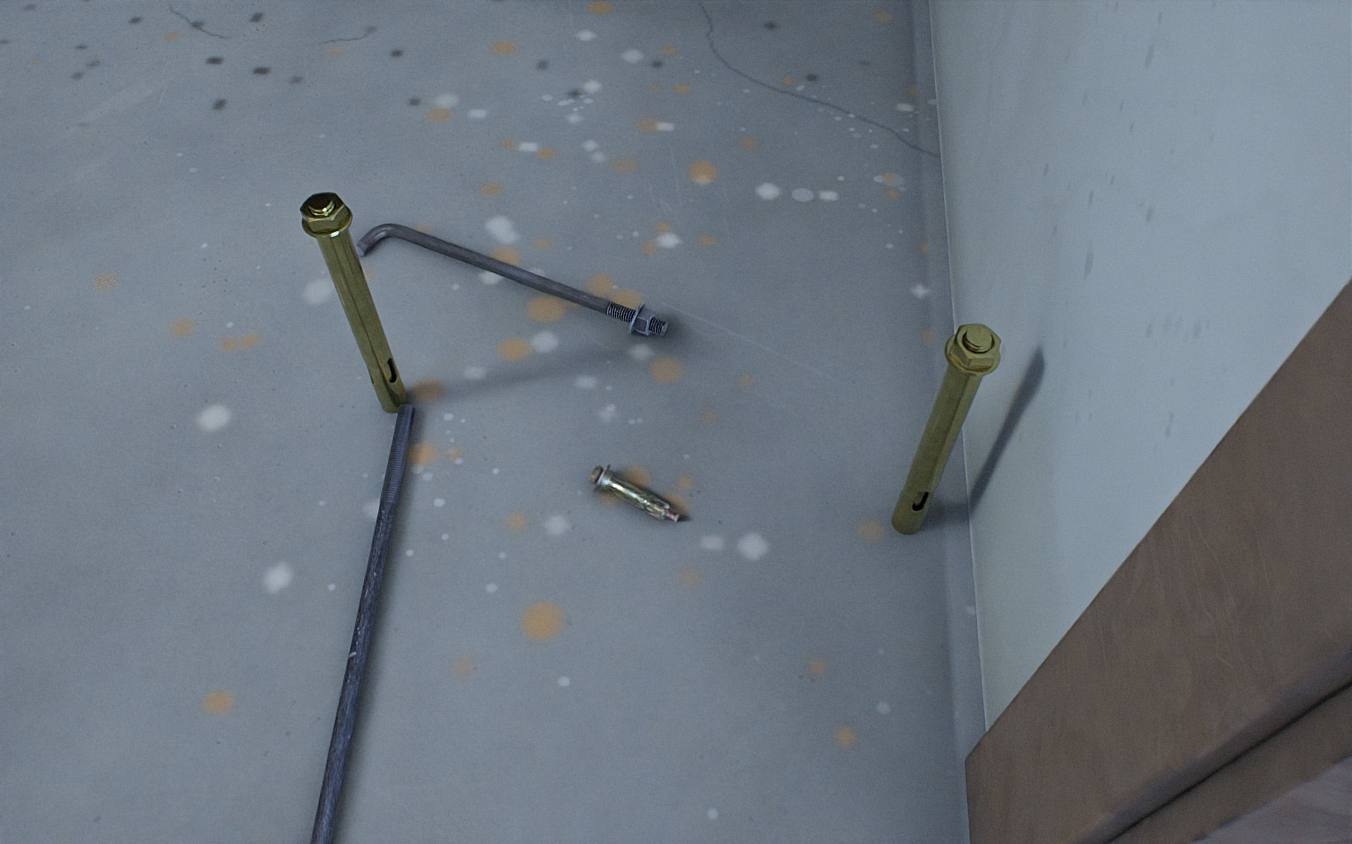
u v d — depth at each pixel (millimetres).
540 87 785
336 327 648
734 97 779
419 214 706
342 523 567
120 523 566
